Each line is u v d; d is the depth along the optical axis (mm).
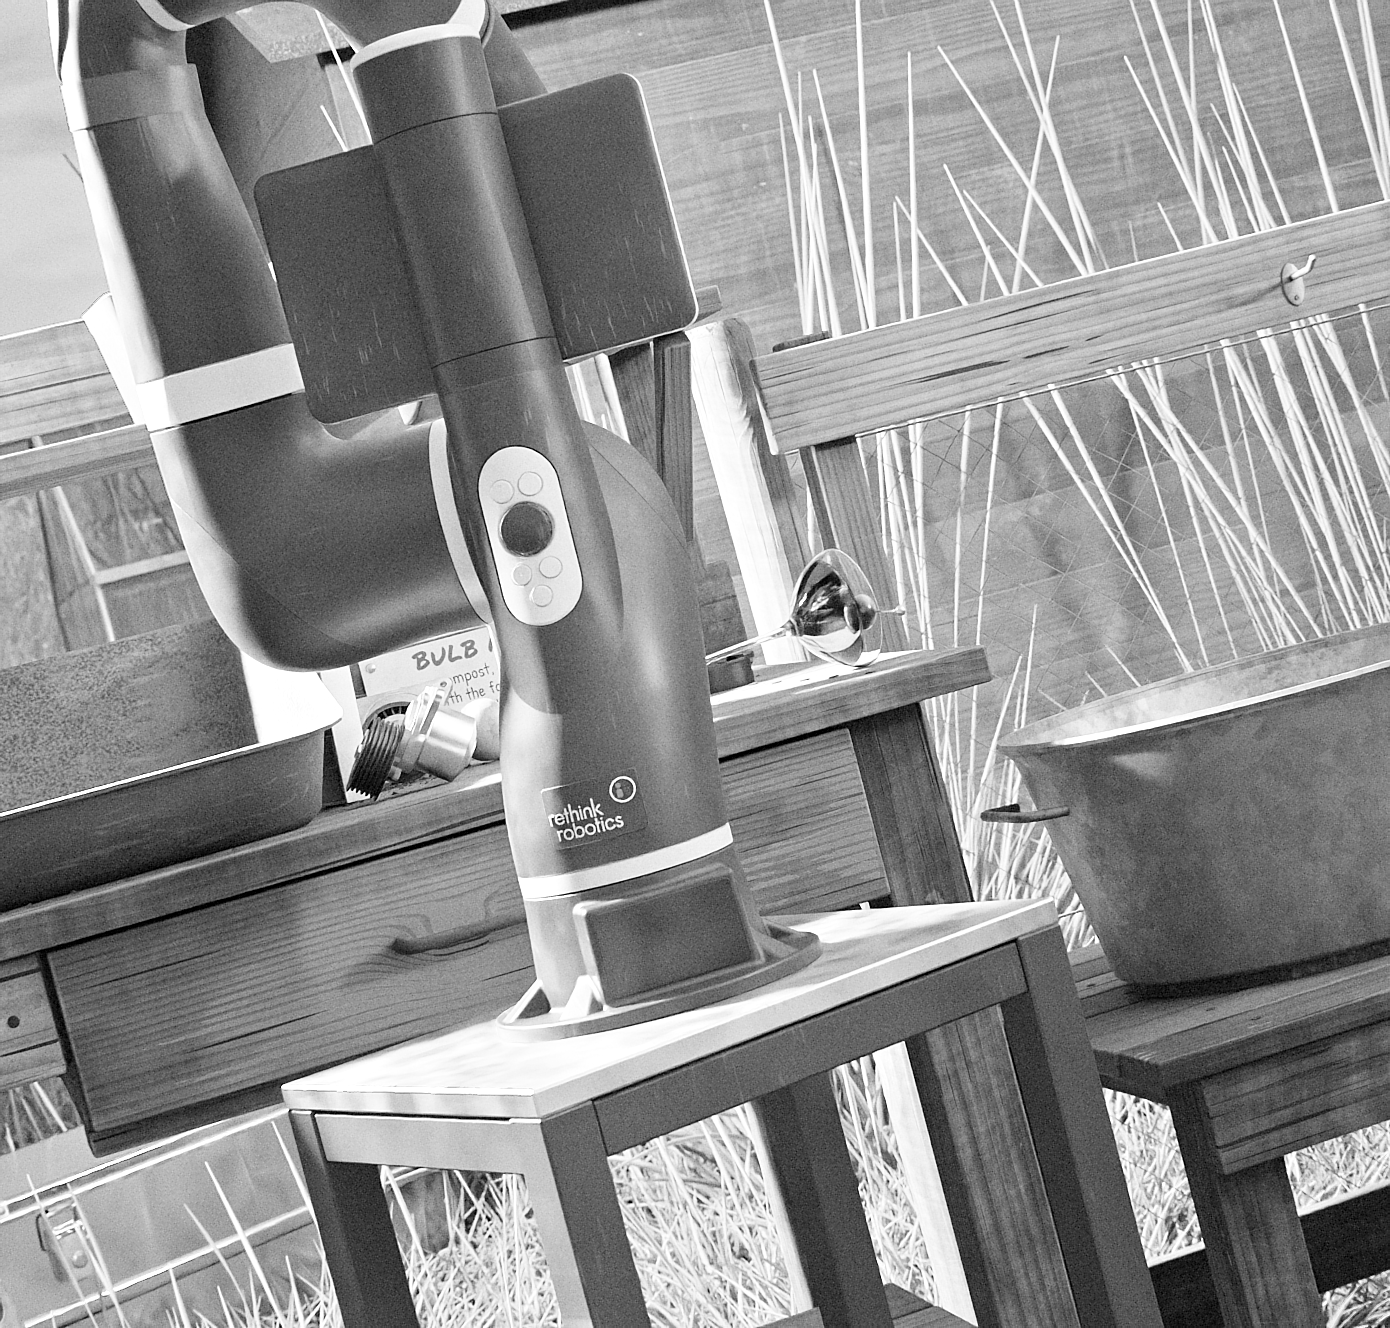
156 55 1935
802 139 4526
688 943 1832
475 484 1862
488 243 1851
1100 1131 1872
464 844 2104
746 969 1836
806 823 2168
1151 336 2866
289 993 2071
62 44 1916
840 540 2804
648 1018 1800
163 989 2049
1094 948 2856
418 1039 1980
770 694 2260
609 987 1820
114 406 2701
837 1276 2108
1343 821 2424
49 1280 4075
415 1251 4376
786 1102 2109
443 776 2202
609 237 1890
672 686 1862
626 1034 1774
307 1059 2072
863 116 4250
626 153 1886
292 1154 4345
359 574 1927
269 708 2311
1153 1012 2475
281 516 1933
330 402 1922
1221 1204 2321
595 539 1858
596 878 1836
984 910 1892
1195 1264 2870
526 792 1855
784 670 2546
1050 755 2485
